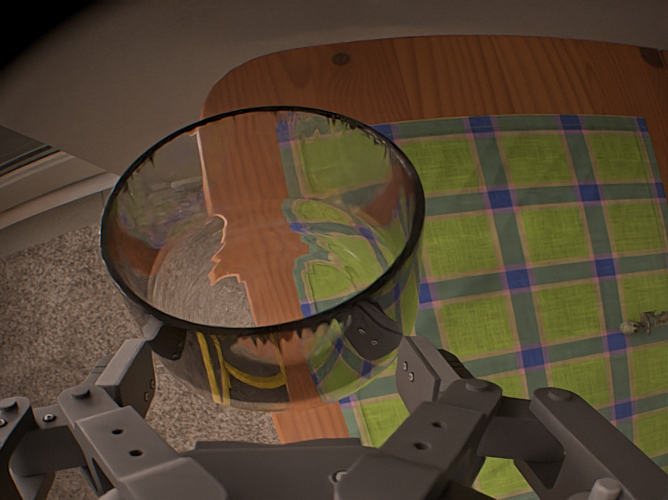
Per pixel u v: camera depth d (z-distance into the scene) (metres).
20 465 0.089
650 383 0.334
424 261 0.279
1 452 0.073
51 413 0.096
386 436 0.305
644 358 0.328
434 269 0.282
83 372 0.911
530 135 0.268
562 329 0.309
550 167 0.277
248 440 1.035
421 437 0.091
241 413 1.016
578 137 0.274
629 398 0.334
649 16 0.224
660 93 0.273
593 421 0.114
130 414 0.085
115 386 0.106
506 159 0.270
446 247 0.280
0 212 0.746
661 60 0.265
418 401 0.143
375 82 0.241
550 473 0.124
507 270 0.291
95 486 0.095
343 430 0.300
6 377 0.863
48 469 0.094
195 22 0.172
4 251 0.783
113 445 0.075
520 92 0.258
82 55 0.159
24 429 0.085
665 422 0.347
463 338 0.297
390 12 0.215
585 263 0.299
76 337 0.887
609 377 0.326
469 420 0.099
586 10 0.223
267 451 0.090
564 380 0.319
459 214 0.275
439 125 0.256
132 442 0.077
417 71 0.243
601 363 0.321
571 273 0.299
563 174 0.280
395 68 0.240
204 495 0.064
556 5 0.216
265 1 0.170
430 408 0.102
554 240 0.291
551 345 0.310
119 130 0.308
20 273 0.810
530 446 0.125
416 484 0.074
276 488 0.080
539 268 0.294
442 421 0.097
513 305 0.298
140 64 0.202
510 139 0.267
